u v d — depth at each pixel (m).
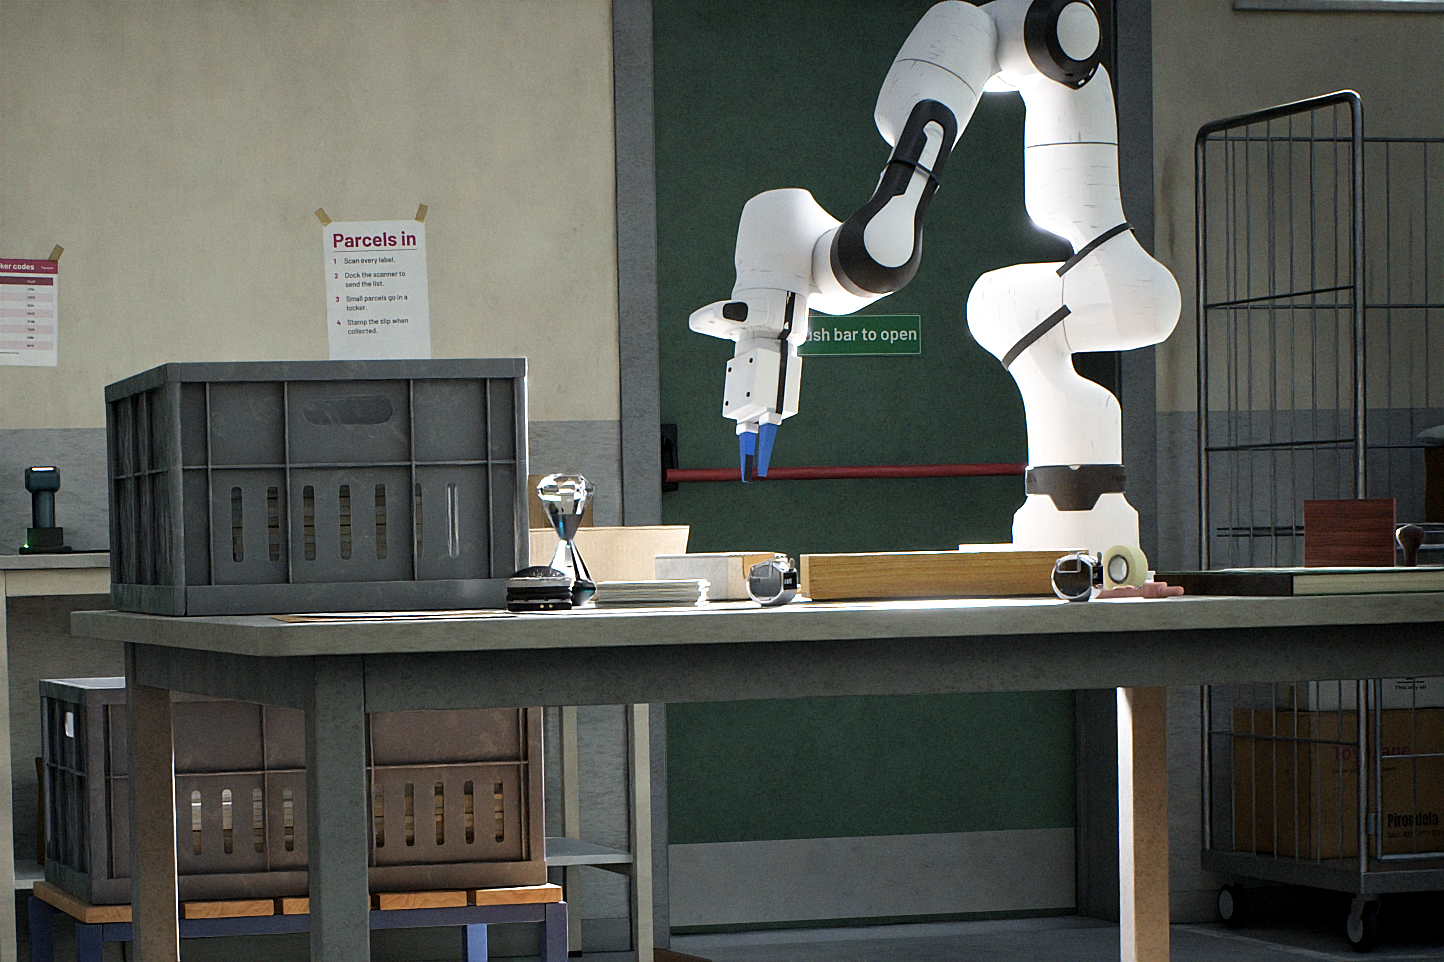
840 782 8.490
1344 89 8.463
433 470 4.391
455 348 8.016
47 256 7.802
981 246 8.499
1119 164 8.331
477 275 8.018
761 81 8.356
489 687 3.897
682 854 8.411
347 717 3.858
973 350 8.508
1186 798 8.468
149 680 4.754
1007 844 8.592
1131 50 8.321
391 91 7.953
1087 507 4.757
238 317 7.903
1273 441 8.470
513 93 8.015
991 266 8.507
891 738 8.513
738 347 4.536
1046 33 4.629
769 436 4.504
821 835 8.487
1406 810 8.135
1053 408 4.764
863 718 8.495
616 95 8.052
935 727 8.537
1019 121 8.504
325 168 7.929
